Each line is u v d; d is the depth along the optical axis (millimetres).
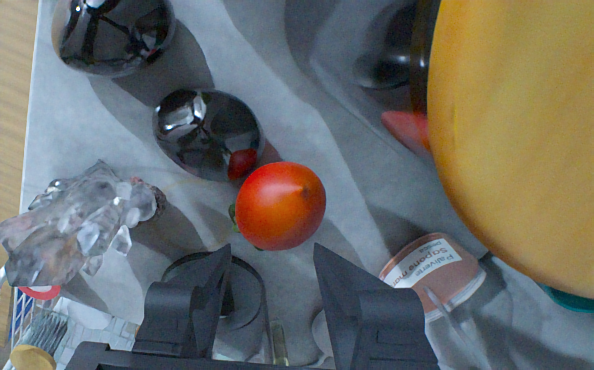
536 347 208
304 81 211
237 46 207
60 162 274
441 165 54
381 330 111
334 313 155
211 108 202
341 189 245
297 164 198
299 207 187
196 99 205
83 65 200
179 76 223
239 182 257
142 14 180
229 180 228
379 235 260
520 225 52
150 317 138
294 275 295
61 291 358
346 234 264
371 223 255
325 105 216
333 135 226
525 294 225
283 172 192
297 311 317
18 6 319
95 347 131
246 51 207
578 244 52
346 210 253
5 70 356
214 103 203
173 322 133
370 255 271
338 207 253
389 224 253
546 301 211
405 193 238
